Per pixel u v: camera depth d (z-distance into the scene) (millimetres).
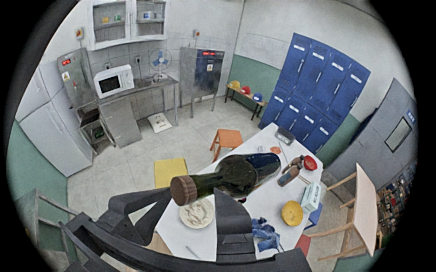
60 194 584
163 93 1958
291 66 1300
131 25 786
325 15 643
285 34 1362
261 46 1819
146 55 1374
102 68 1039
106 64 1029
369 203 393
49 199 247
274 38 1556
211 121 2230
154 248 383
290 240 372
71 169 869
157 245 399
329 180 1325
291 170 534
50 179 504
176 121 1932
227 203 75
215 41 1915
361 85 594
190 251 336
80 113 1104
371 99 644
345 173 1061
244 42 2038
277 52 1649
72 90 730
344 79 769
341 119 976
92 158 1218
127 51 1145
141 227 76
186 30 1454
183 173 921
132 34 872
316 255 602
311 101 1276
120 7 639
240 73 2532
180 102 2345
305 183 639
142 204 76
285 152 843
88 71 834
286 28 1282
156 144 1647
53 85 454
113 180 1108
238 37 2091
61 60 441
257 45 1868
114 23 679
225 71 2645
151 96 1890
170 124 1959
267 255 330
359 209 391
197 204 496
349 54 697
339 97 914
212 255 336
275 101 1758
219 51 1585
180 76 1965
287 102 1595
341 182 1047
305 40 947
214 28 1687
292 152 854
